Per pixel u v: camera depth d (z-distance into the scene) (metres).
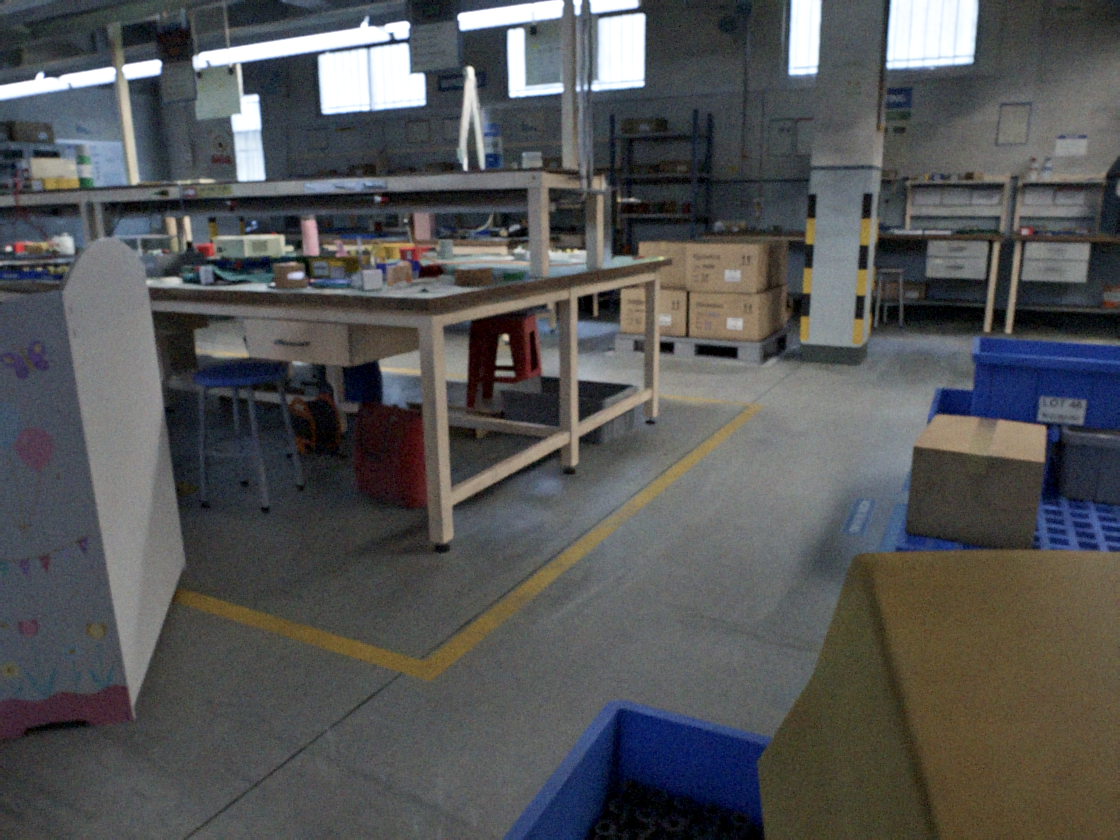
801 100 7.259
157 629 1.911
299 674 1.800
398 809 1.388
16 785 1.442
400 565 2.351
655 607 2.086
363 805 1.398
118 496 1.674
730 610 2.065
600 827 0.911
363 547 2.479
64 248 5.043
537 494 2.918
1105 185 6.199
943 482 2.084
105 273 1.715
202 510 2.798
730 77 7.494
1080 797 0.076
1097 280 6.533
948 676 0.089
